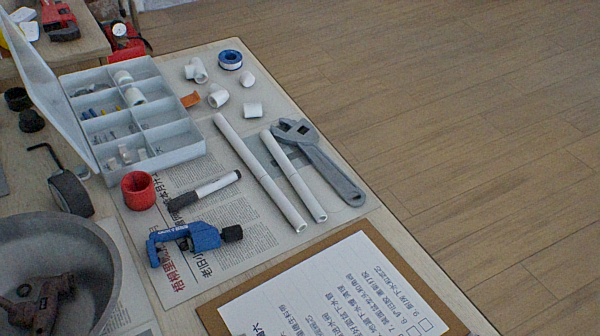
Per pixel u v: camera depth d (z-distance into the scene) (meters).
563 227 1.778
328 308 0.704
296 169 0.881
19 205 0.799
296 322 0.687
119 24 2.089
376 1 2.758
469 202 1.829
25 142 0.890
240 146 0.885
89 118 0.926
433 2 2.776
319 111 2.124
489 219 1.782
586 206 1.848
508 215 1.799
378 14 2.670
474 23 2.649
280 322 0.686
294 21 2.585
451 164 1.953
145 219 0.791
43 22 1.060
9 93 0.942
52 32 1.043
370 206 0.834
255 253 0.759
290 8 2.666
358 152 1.970
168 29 2.467
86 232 0.682
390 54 2.432
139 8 2.516
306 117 0.978
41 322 0.642
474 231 1.742
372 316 0.700
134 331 0.668
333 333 0.680
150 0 2.631
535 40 2.563
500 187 1.887
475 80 2.323
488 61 2.427
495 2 2.799
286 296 0.712
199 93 1.006
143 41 2.368
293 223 0.784
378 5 2.732
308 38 2.489
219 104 0.968
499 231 1.749
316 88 2.228
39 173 0.845
